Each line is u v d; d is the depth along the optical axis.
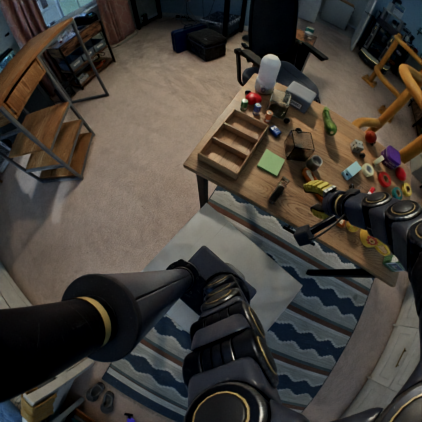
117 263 1.279
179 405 1.002
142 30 2.147
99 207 1.386
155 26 2.175
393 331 1.098
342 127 0.716
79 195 1.412
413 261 0.114
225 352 0.128
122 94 1.710
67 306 0.063
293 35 0.975
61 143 1.258
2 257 1.245
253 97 0.689
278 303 0.604
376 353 1.067
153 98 1.682
